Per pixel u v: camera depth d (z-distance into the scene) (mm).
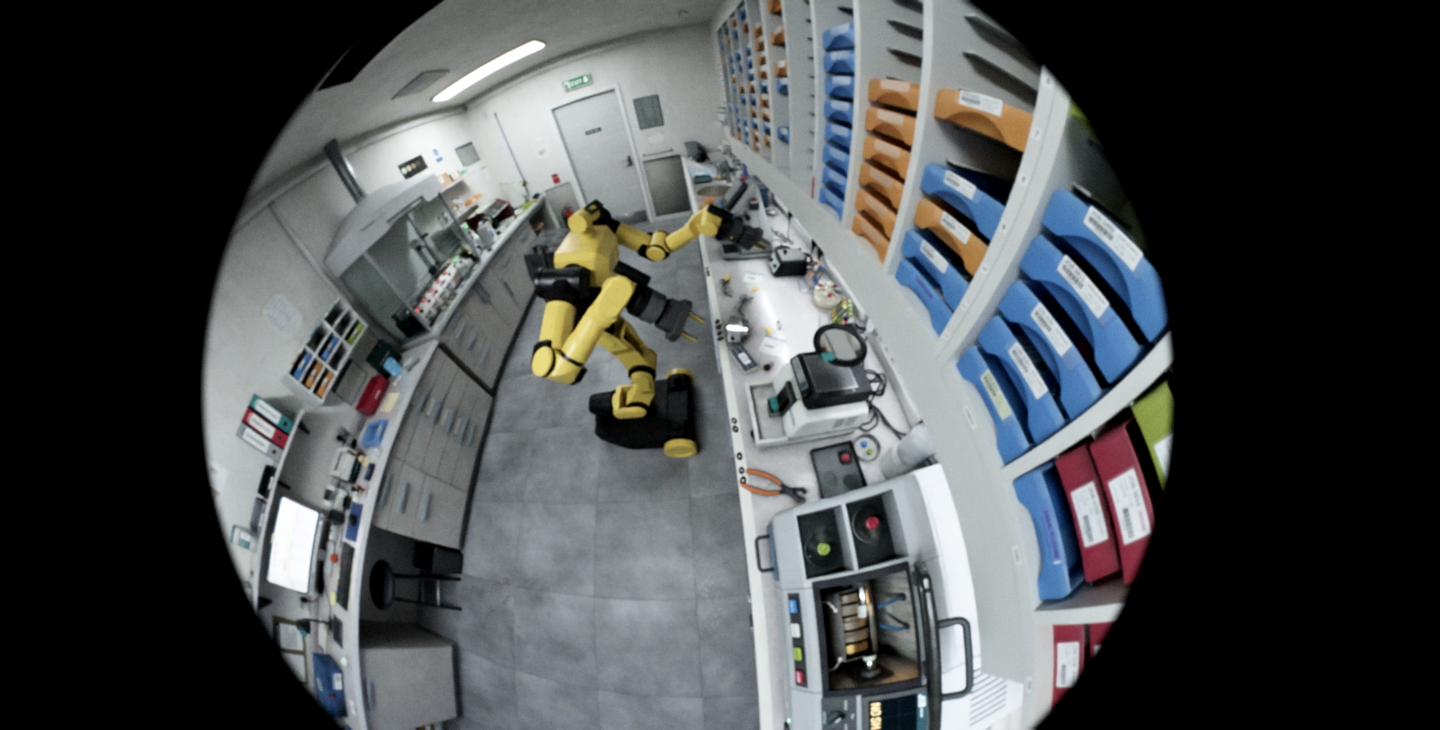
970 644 141
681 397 1858
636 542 1572
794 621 421
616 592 1413
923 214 314
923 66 147
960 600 277
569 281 761
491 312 2394
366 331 1404
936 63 130
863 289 555
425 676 791
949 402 340
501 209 2564
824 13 235
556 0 592
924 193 305
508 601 1403
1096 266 81
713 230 957
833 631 422
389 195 1121
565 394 2283
